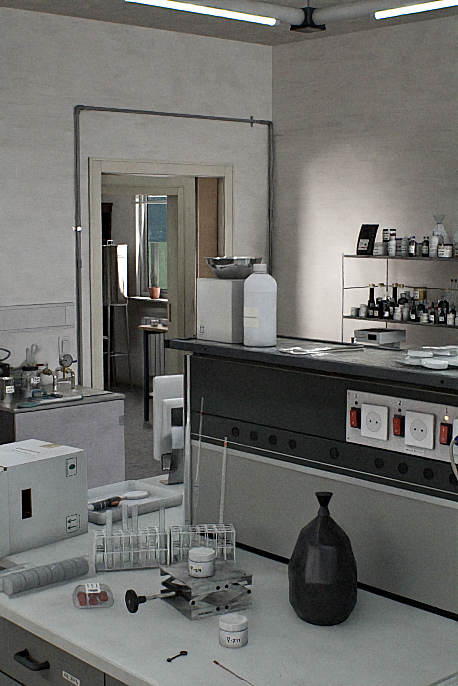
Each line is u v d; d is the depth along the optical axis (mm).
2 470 2973
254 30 6607
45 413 5461
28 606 2602
